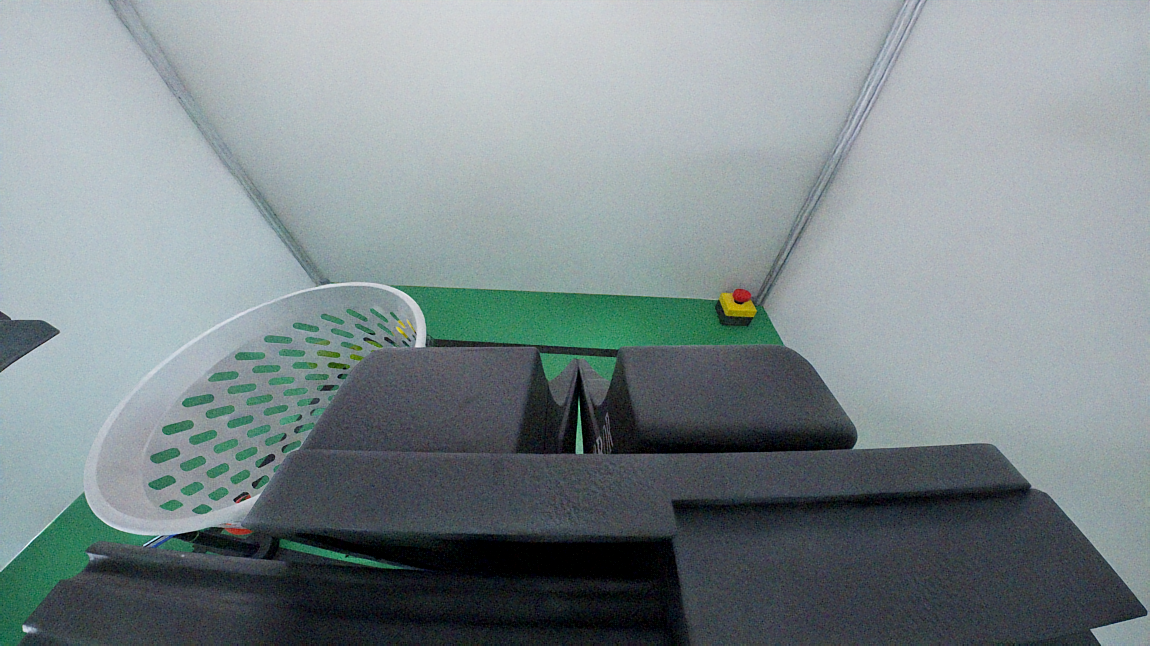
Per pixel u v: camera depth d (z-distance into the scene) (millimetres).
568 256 748
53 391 427
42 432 415
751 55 447
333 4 454
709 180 585
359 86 533
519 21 450
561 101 520
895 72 415
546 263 771
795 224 620
